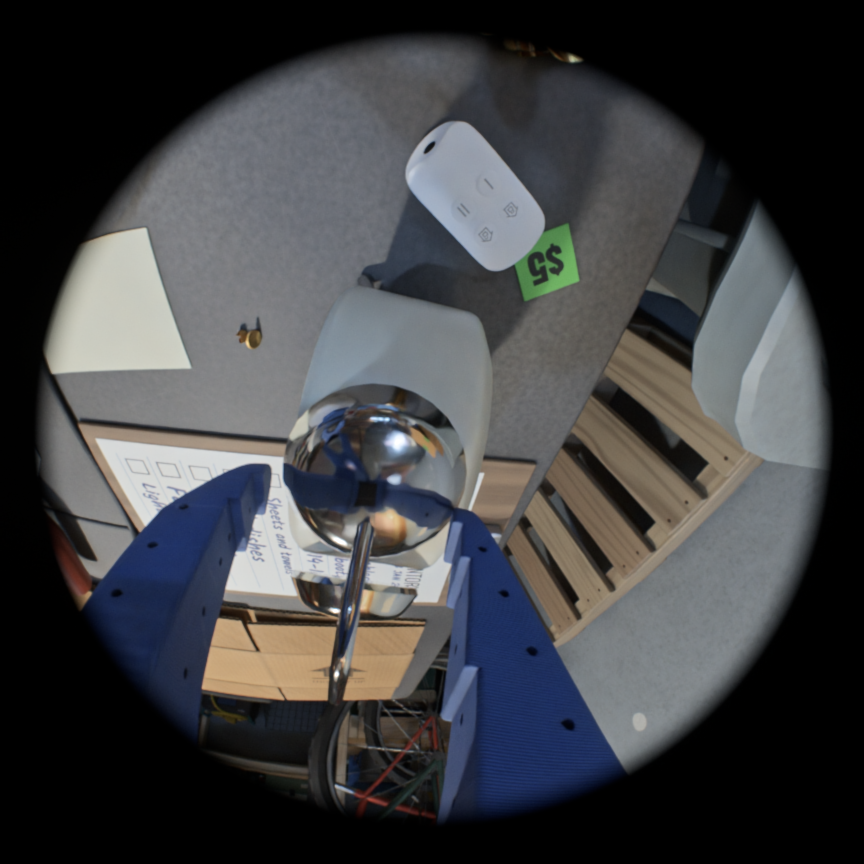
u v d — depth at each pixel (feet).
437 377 0.295
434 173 0.407
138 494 0.791
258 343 0.571
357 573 0.205
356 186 0.443
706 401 0.542
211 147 0.392
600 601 2.090
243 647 1.364
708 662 1.574
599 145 0.416
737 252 0.403
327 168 0.426
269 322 0.558
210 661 1.516
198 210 0.442
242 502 0.208
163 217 0.440
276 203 0.448
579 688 2.613
